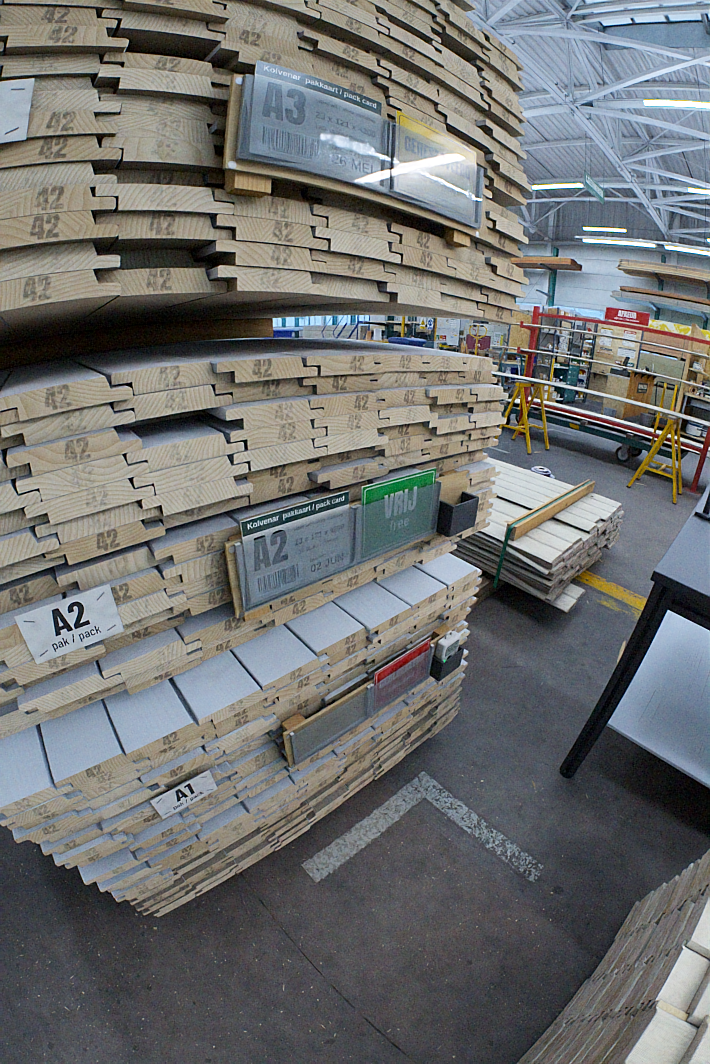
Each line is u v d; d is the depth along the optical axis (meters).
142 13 0.129
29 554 0.302
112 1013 0.425
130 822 0.485
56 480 0.299
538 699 1.338
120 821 0.472
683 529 0.926
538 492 2.142
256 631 0.559
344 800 0.931
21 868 0.660
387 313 0.749
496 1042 0.452
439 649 0.821
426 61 0.306
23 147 0.150
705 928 0.330
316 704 0.690
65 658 0.356
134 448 0.339
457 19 0.272
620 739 1.165
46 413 0.279
